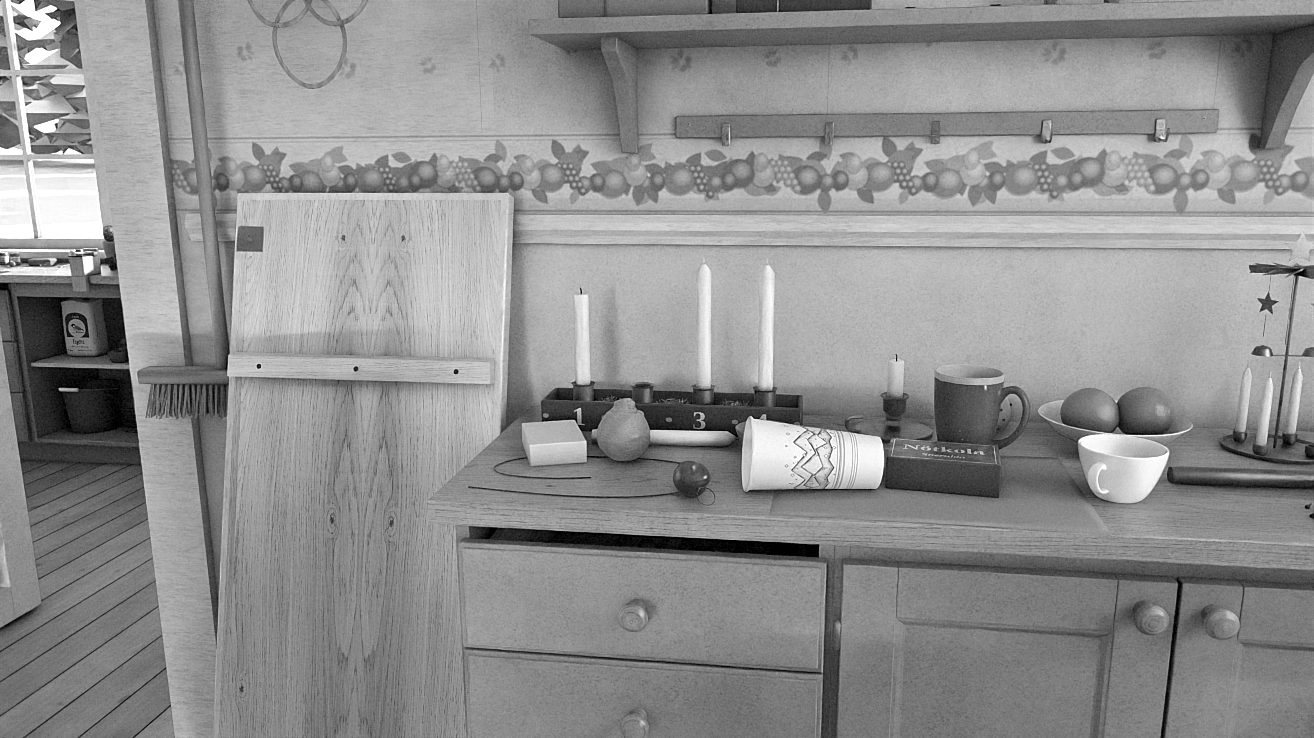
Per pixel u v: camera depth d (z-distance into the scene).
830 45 1.412
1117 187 1.393
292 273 1.531
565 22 1.267
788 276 1.490
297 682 1.505
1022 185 1.412
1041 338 1.453
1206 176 1.372
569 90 1.482
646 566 1.146
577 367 1.437
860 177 1.444
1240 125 1.352
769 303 1.373
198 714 1.803
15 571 2.660
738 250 1.494
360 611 1.494
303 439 1.518
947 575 1.093
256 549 1.523
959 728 1.137
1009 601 1.089
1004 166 1.410
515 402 1.601
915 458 1.154
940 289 1.460
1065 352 1.452
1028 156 1.402
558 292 1.551
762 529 1.084
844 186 1.450
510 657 1.202
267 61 1.544
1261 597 1.046
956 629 1.112
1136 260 1.410
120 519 3.432
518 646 1.194
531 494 1.157
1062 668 1.103
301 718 1.501
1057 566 1.093
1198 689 1.077
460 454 1.480
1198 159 1.369
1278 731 1.080
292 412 1.523
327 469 1.510
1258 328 1.404
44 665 2.444
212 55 1.555
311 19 1.519
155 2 1.551
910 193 1.438
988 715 1.128
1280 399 1.295
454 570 1.474
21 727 2.177
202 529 1.718
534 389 1.591
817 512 1.093
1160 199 1.388
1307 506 1.093
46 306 4.043
